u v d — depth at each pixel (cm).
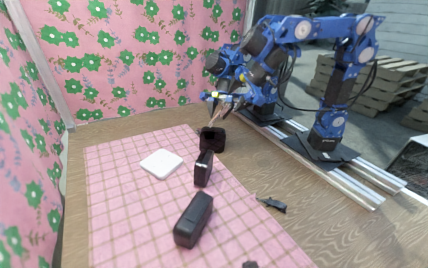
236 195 57.5
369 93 275.6
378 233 49.4
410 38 329.1
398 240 48.1
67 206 52.3
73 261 41.5
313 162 64.4
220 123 92.7
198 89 106.7
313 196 58.3
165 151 70.0
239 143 79.7
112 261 41.6
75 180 60.0
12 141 37.5
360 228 50.3
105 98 87.5
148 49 85.1
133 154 71.2
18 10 58.3
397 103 286.2
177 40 87.6
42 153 53.2
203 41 93.6
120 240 45.3
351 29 46.1
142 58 85.4
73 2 66.2
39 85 68.6
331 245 46.3
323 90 330.9
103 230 47.1
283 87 329.3
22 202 36.4
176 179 61.9
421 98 336.4
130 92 90.0
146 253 43.1
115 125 87.6
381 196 54.2
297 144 72.6
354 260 43.8
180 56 92.3
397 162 153.2
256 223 50.2
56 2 64.1
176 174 63.7
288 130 88.5
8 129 38.1
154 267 40.9
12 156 36.5
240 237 47.0
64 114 78.9
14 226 33.3
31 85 59.2
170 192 57.2
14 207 34.2
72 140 77.0
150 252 43.3
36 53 65.6
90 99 84.7
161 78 94.9
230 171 65.9
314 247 45.7
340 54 51.9
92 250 43.3
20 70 55.1
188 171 65.0
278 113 91.6
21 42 62.9
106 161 67.5
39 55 65.7
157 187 58.9
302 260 43.1
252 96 52.3
